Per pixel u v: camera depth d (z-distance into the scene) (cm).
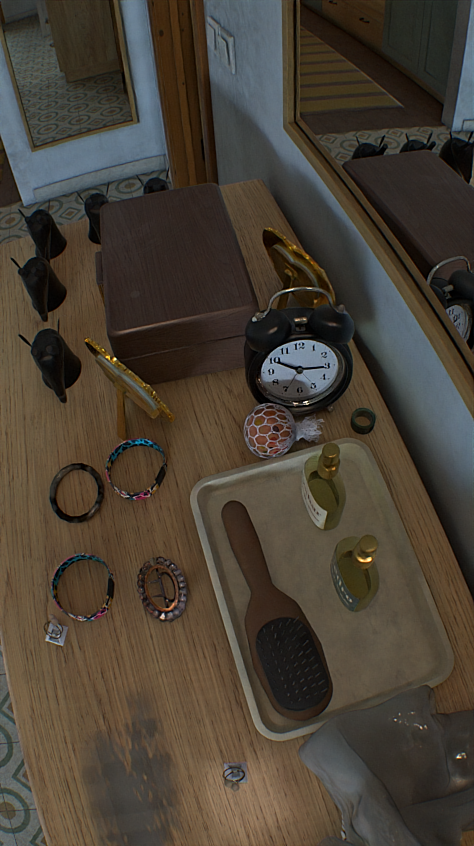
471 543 54.3
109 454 63.8
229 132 110.4
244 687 47.9
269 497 60.0
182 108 197.9
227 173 124.8
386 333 63.7
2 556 57.5
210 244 66.8
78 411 67.1
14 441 65.3
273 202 86.9
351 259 67.6
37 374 70.5
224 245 66.6
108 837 41.5
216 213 70.1
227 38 85.0
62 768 45.4
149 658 51.6
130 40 192.6
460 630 51.2
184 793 44.2
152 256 66.2
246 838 41.5
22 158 224.7
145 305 61.8
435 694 48.0
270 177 91.4
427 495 59.4
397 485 60.1
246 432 64.5
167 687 50.0
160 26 165.5
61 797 43.7
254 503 59.7
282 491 60.2
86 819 42.5
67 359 67.8
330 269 76.4
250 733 47.3
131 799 43.8
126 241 68.1
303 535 57.5
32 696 49.3
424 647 50.4
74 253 82.8
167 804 43.6
